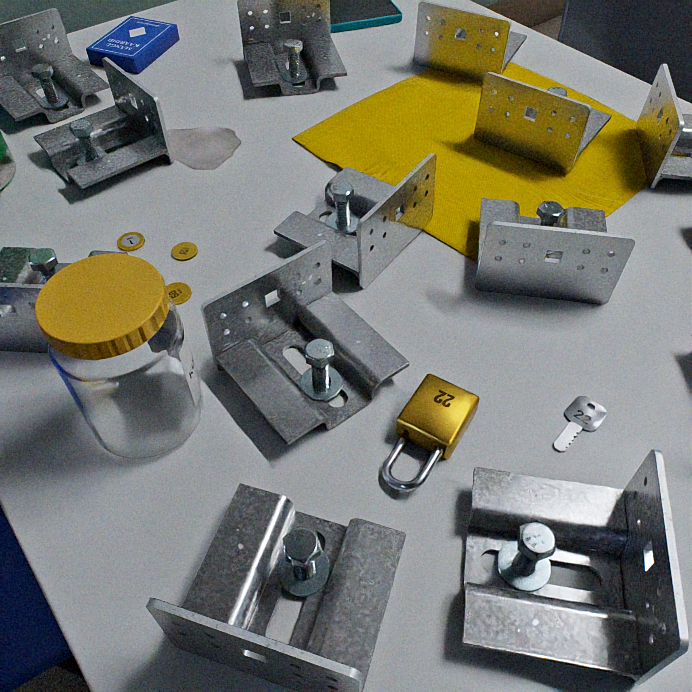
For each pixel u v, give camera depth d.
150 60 0.759
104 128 0.643
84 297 0.357
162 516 0.399
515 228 0.467
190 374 0.407
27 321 0.456
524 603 0.345
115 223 0.578
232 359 0.453
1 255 0.523
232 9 0.855
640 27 1.161
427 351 0.482
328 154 0.640
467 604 0.345
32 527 0.395
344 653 0.330
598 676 0.341
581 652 0.330
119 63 0.744
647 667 0.317
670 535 0.317
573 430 0.435
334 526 0.390
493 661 0.346
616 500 0.384
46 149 0.618
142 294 0.359
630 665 0.326
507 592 0.350
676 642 0.290
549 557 0.377
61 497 0.408
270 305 0.459
